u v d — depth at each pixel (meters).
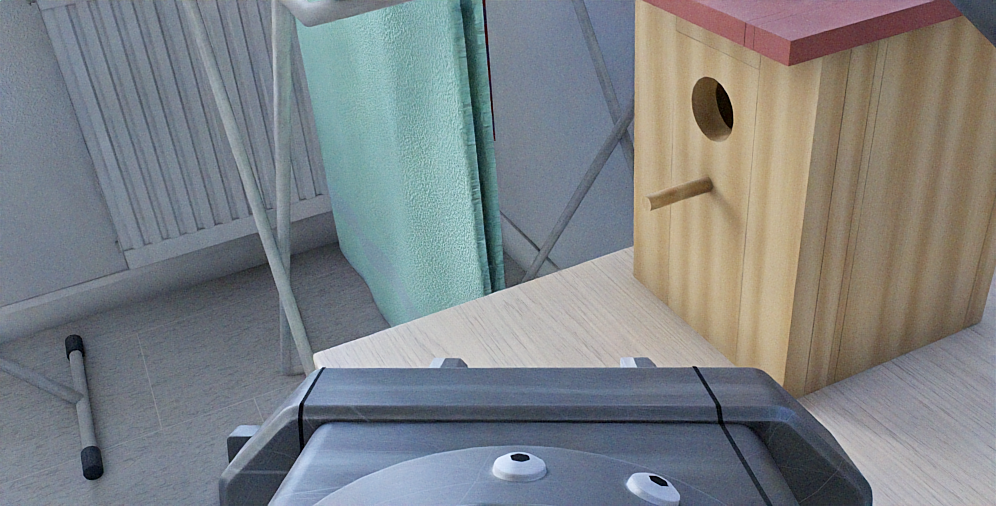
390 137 0.857
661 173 0.500
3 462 1.579
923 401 0.455
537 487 0.102
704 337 0.510
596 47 1.279
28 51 1.647
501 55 1.713
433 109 0.721
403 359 0.522
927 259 0.453
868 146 0.399
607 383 0.182
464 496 0.101
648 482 0.104
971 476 0.414
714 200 0.462
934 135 0.412
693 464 0.150
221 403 1.649
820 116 0.379
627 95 1.344
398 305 1.033
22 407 1.695
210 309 1.894
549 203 1.713
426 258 0.852
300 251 2.040
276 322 1.834
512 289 0.567
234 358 1.752
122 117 1.626
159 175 1.701
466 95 0.649
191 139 1.695
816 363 0.458
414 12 0.695
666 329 0.521
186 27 1.602
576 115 1.510
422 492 0.105
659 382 0.181
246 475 0.179
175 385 1.703
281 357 1.569
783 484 0.144
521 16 1.587
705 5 0.373
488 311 0.551
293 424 0.176
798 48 0.337
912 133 0.406
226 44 1.639
